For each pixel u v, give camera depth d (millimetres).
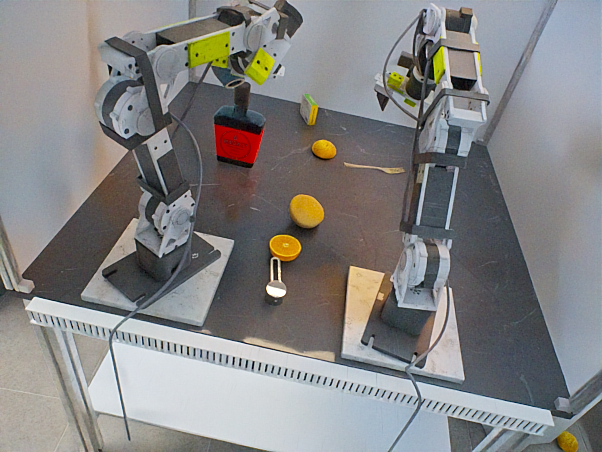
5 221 802
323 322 917
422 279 816
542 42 1350
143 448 1428
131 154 1241
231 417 1309
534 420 830
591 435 1718
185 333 849
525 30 1387
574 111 1090
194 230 1057
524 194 1255
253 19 738
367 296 967
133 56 596
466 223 1253
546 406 853
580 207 982
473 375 879
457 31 850
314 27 1471
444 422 1405
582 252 941
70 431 1430
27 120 801
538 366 921
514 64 1454
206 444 1469
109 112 639
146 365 1387
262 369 848
